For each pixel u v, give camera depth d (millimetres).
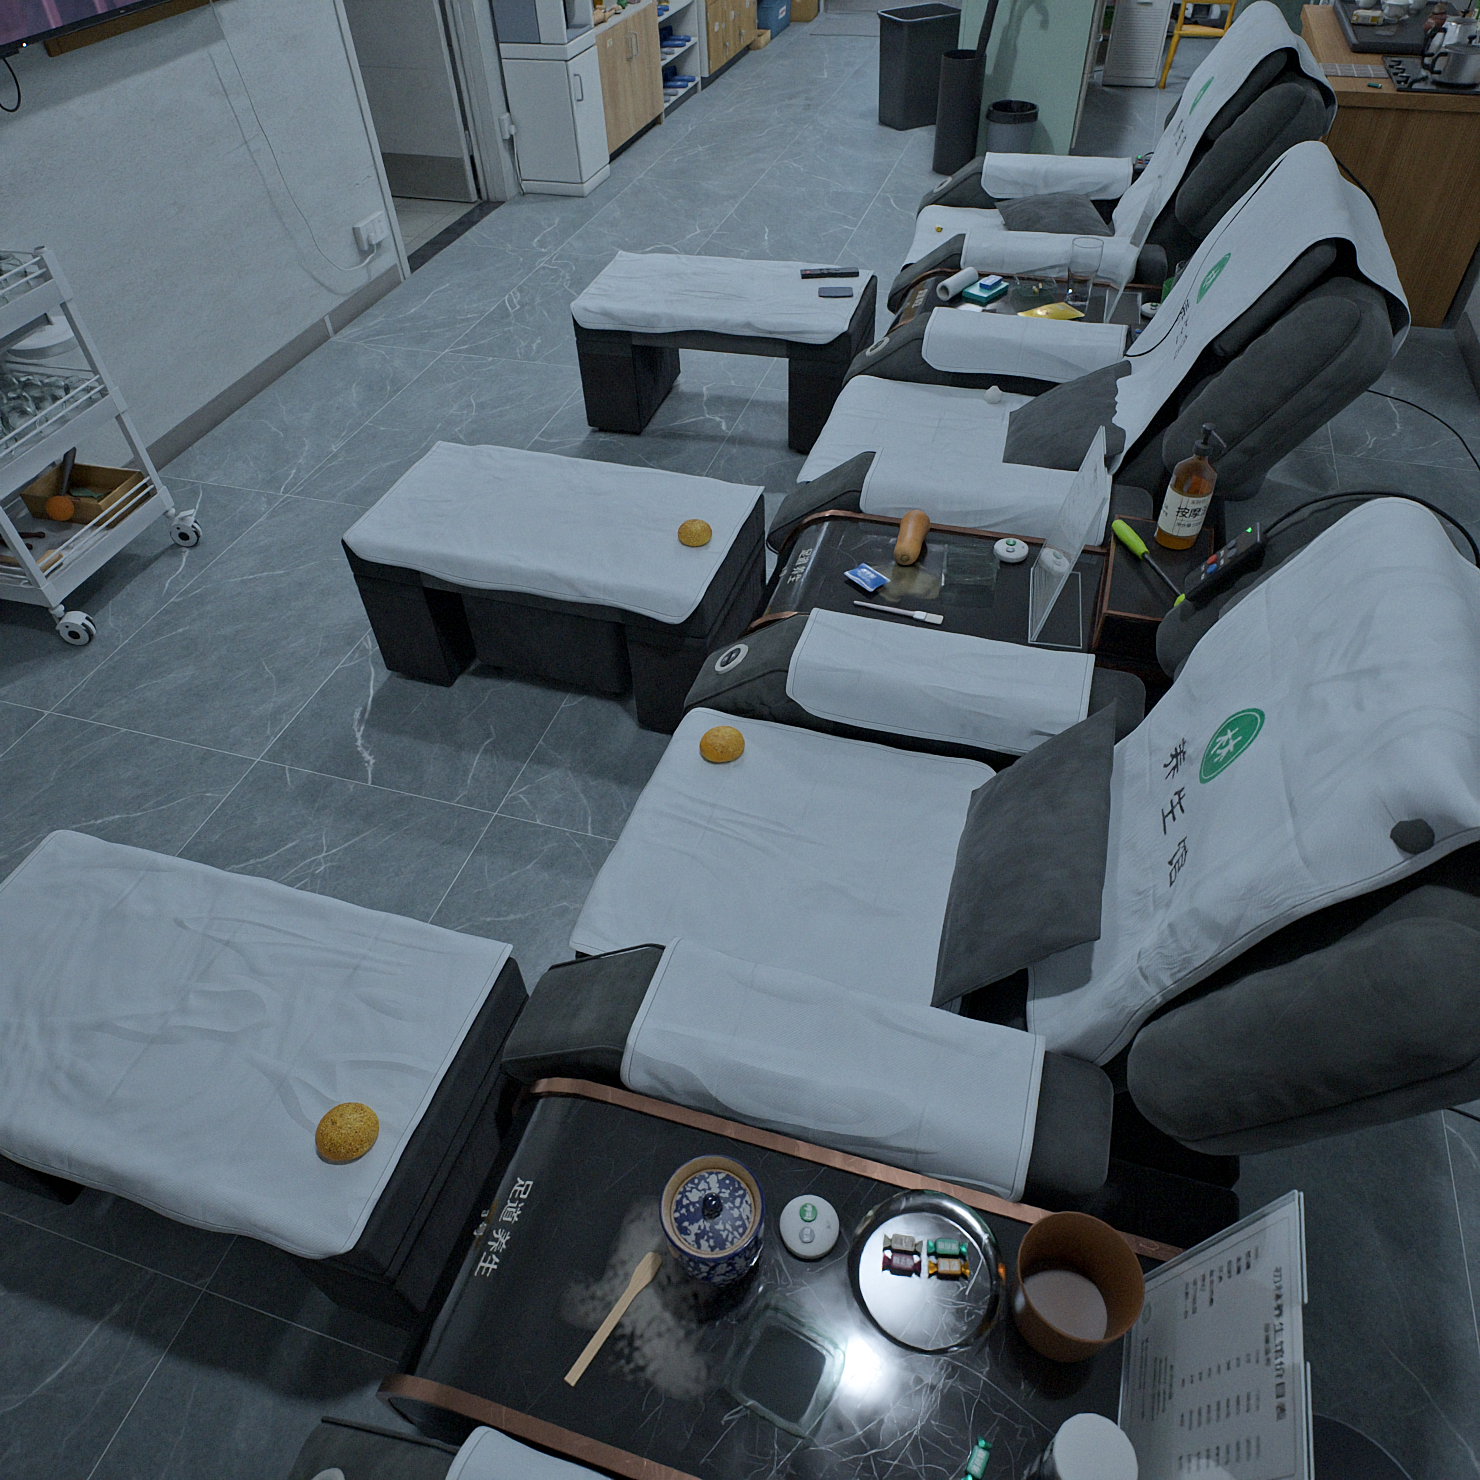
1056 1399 1021
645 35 5266
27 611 2777
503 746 2353
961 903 1418
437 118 4684
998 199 3499
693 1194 1071
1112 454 2108
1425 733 905
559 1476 956
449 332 3912
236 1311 1538
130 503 2759
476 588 2216
